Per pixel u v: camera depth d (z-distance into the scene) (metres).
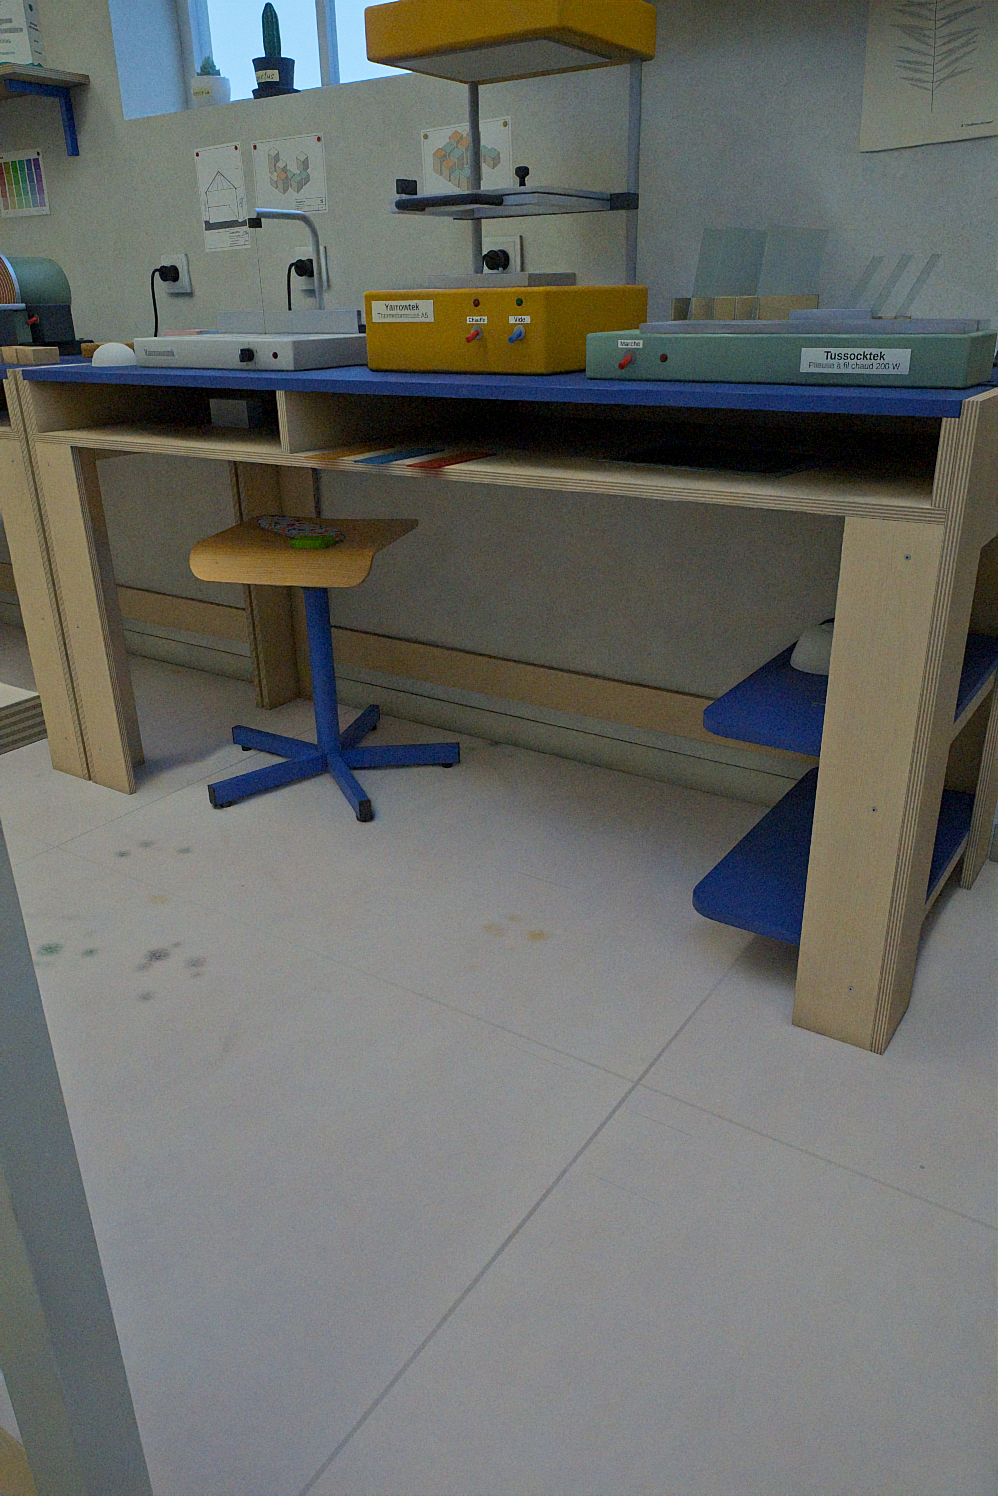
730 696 1.560
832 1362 1.051
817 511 1.265
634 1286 1.135
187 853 2.042
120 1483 0.665
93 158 2.611
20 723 0.488
